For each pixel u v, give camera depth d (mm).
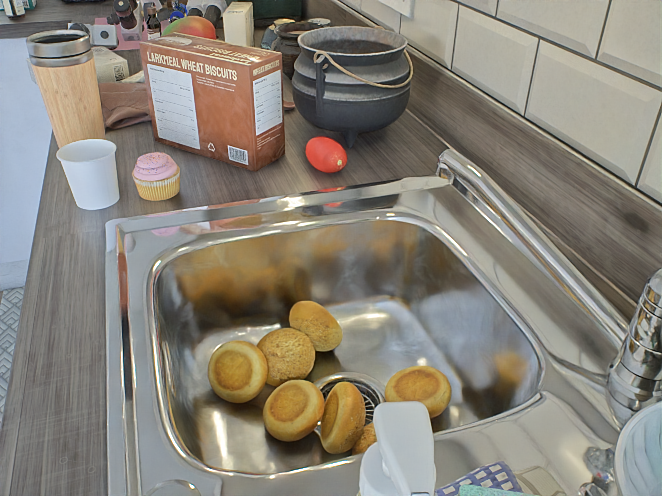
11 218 1892
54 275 647
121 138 957
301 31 1216
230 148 864
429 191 825
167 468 450
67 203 779
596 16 617
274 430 643
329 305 821
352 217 769
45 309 599
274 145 879
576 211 680
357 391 635
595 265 664
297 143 948
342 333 808
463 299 704
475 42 842
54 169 862
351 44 985
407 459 229
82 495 427
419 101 1021
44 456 454
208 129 870
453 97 907
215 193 807
